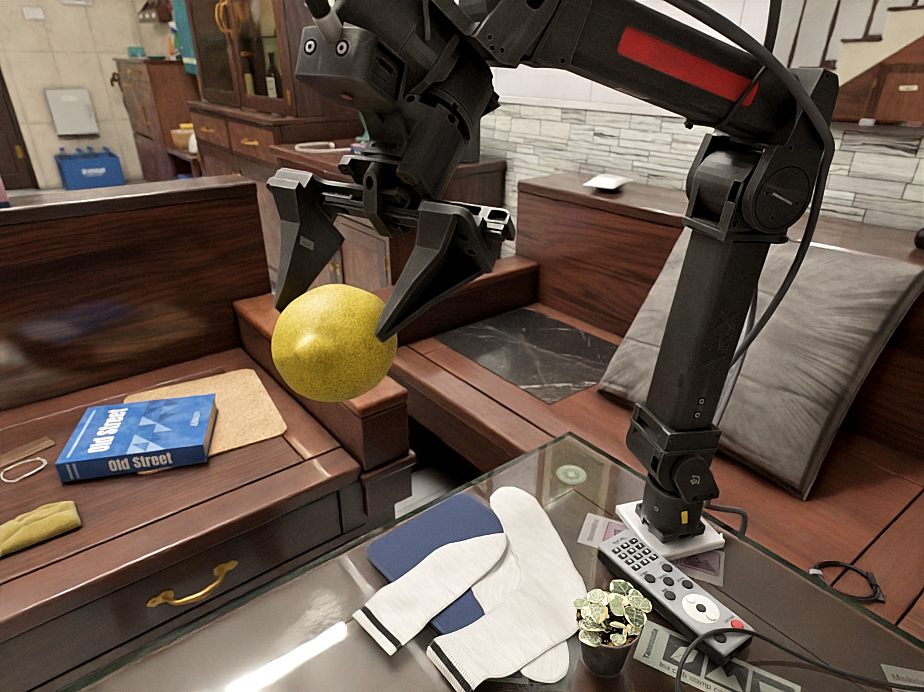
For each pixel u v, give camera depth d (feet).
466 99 1.288
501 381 4.383
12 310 3.874
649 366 3.766
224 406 4.049
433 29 1.237
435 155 1.237
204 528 3.041
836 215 4.205
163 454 3.416
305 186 1.260
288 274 1.242
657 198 4.784
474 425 3.988
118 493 3.287
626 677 1.757
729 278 1.703
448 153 1.263
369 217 1.244
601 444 3.680
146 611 2.998
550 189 5.210
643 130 5.192
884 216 3.990
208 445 3.629
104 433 3.548
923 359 3.396
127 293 4.242
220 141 9.475
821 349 3.186
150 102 13.825
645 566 1.988
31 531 2.943
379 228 1.272
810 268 3.335
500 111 6.485
